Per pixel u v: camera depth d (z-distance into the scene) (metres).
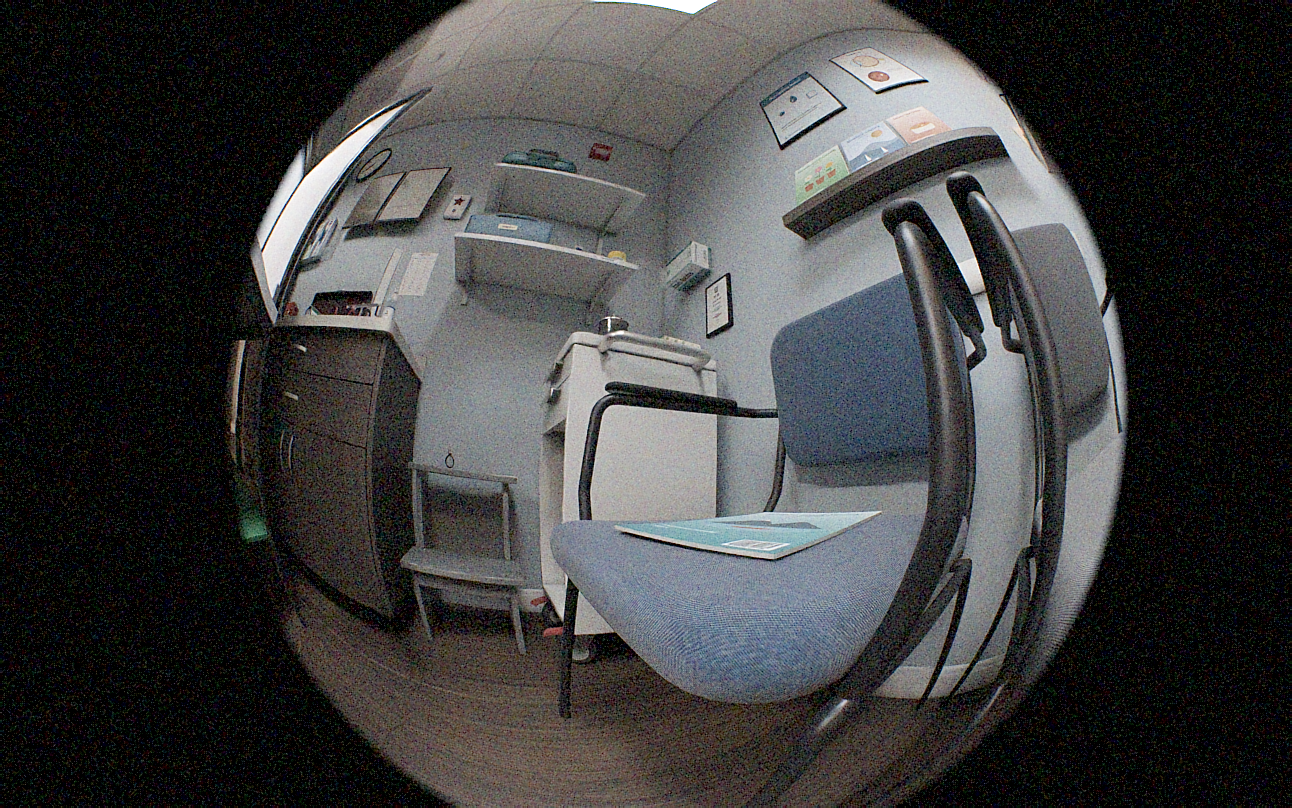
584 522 0.443
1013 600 0.174
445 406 0.986
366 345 0.495
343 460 0.425
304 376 0.340
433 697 0.255
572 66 0.886
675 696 0.551
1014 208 0.181
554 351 1.229
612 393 0.608
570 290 1.230
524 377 1.157
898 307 0.452
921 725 0.132
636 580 0.205
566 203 1.193
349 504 0.414
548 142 1.321
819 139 0.713
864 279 0.638
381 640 0.329
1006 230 0.059
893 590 0.144
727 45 0.766
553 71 0.889
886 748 0.130
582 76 0.997
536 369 1.184
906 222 0.138
